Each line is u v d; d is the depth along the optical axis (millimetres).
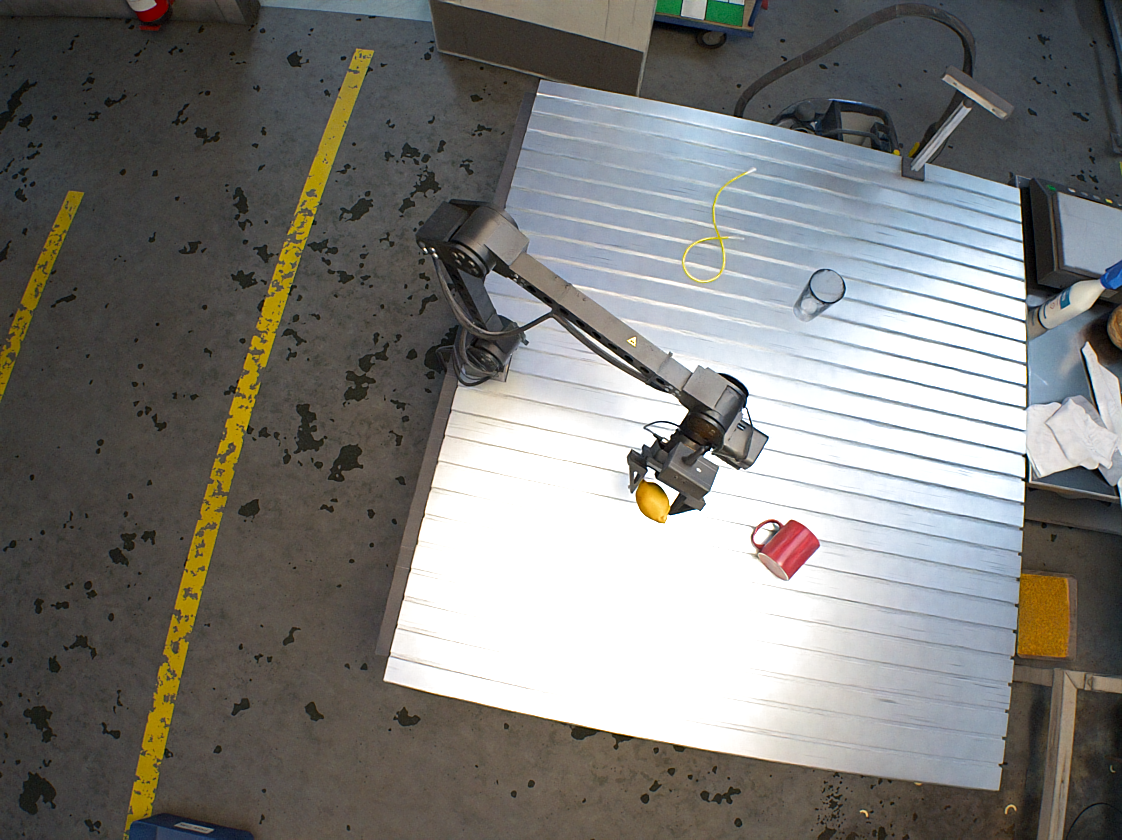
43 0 2527
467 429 1360
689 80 2538
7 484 2070
